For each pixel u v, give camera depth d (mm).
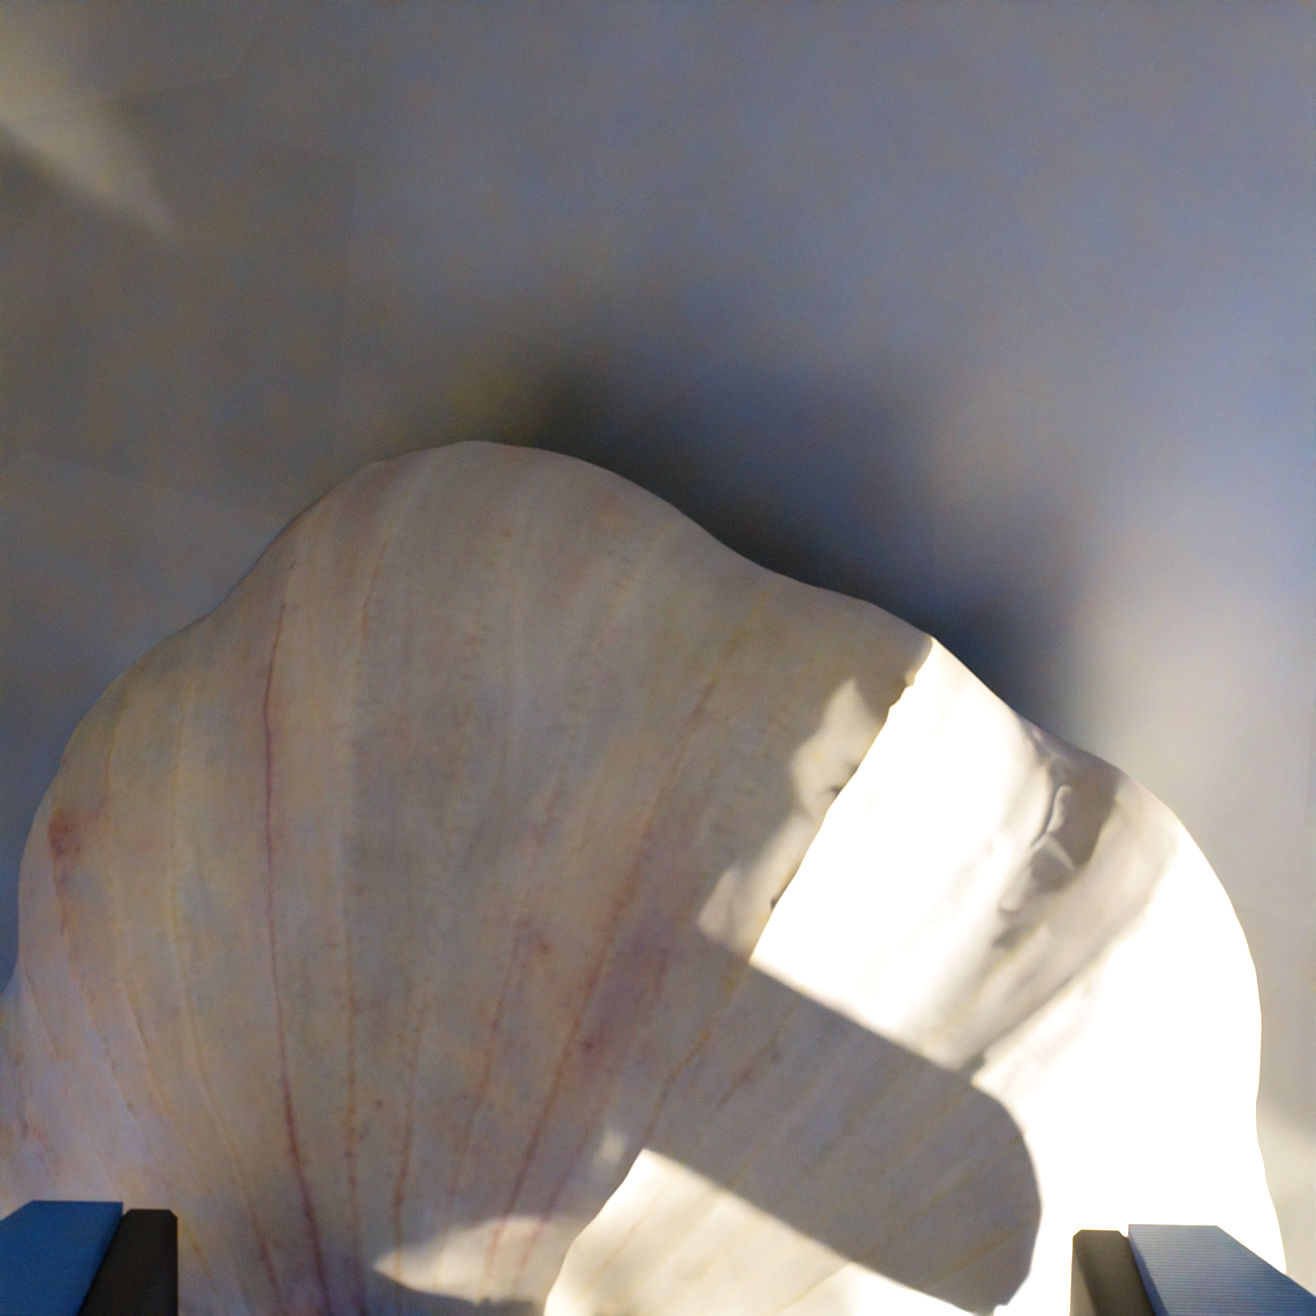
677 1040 132
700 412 169
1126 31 162
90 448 172
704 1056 133
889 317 167
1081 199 164
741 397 168
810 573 170
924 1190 133
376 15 165
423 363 169
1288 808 171
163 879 140
